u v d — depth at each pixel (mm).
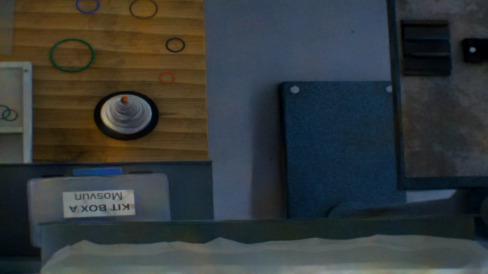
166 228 1026
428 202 1841
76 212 1372
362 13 2815
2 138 1798
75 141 1813
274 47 2783
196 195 1433
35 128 1810
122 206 1378
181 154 1824
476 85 1530
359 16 2813
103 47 1838
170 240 1025
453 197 1596
